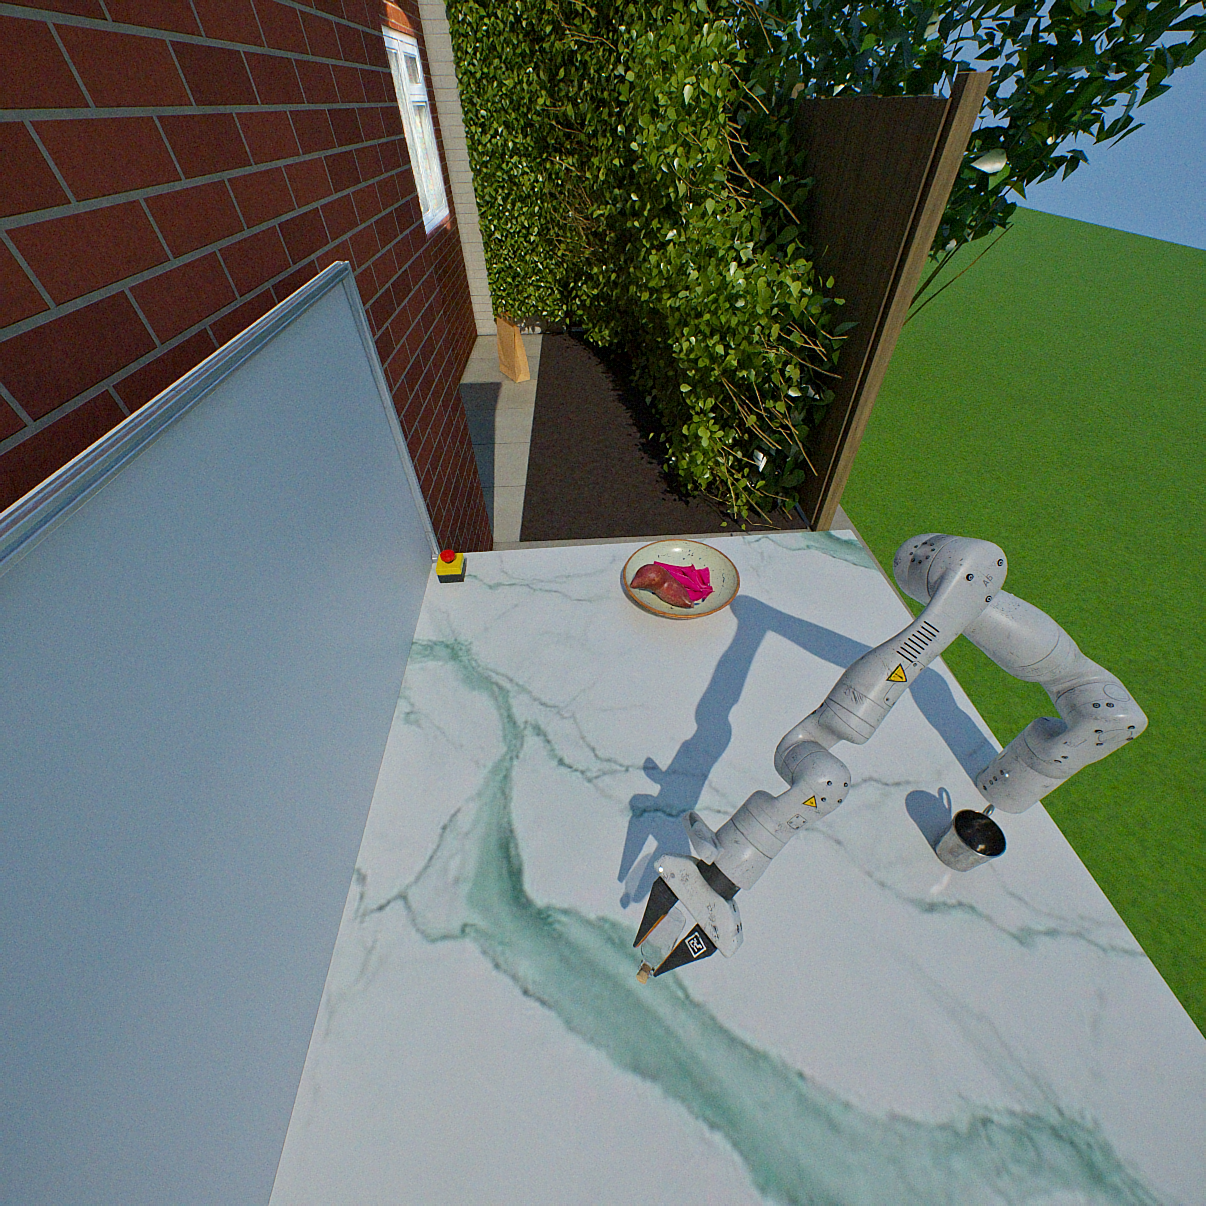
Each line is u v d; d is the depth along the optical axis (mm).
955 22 3865
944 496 3278
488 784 1029
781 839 647
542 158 4355
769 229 2776
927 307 6163
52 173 543
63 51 561
